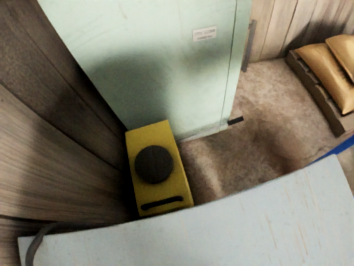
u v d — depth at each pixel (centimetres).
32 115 28.0
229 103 84.2
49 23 37.0
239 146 107.8
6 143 20.4
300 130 107.4
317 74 105.7
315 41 123.0
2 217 16.6
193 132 101.3
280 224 14.8
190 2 37.7
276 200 15.7
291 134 107.0
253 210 15.7
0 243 13.9
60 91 39.2
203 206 16.4
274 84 124.3
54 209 27.3
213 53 54.7
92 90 61.5
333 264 12.0
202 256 14.5
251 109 117.4
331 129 104.2
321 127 106.4
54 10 29.1
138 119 76.6
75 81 49.1
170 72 57.8
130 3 34.4
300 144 103.5
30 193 22.9
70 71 46.3
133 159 65.7
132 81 56.7
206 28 45.6
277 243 14.1
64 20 32.3
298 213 14.9
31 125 27.3
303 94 118.4
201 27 45.1
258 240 14.5
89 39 39.2
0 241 14.1
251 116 115.2
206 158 107.0
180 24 42.9
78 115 46.8
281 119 112.1
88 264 14.8
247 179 99.2
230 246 14.6
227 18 43.9
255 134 109.8
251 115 115.5
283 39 117.7
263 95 121.1
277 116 113.3
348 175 90.4
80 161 42.1
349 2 83.8
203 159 106.9
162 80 60.2
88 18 34.2
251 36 55.3
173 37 46.1
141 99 65.9
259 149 105.6
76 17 32.9
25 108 26.3
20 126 24.3
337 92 92.8
